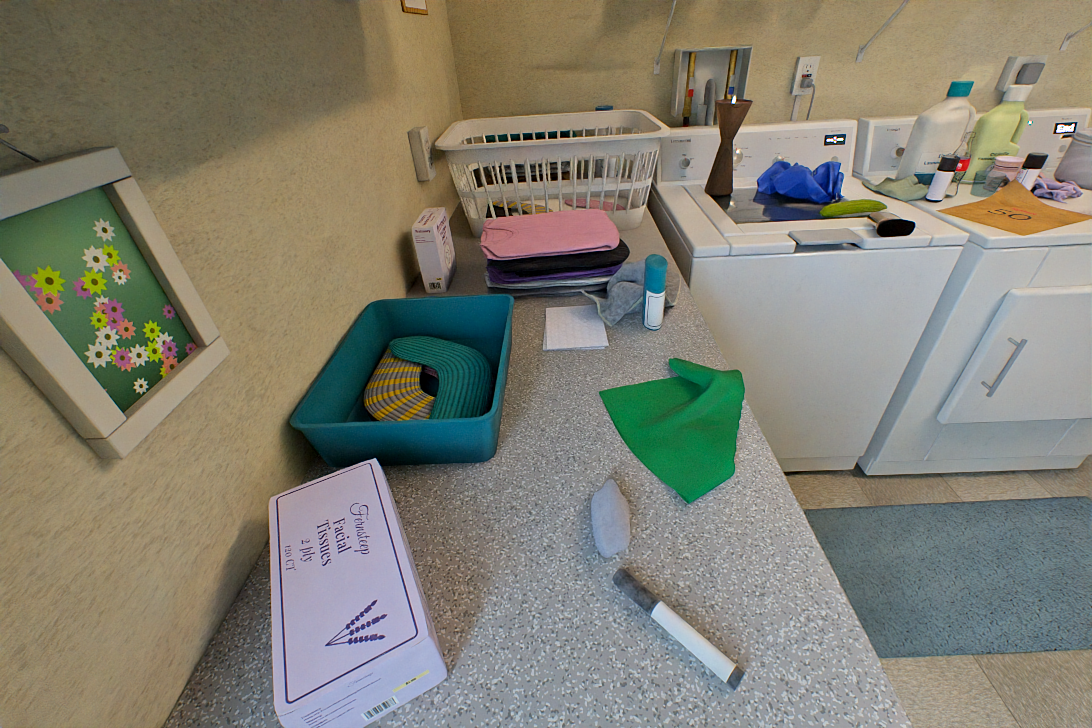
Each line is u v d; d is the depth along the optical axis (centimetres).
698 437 62.2
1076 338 125.3
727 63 162.4
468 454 59.9
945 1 153.0
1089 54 161.6
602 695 39.5
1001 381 128.5
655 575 47.9
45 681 31.1
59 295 32.1
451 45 158.9
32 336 29.6
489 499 56.8
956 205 132.3
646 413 67.2
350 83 80.4
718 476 55.9
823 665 40.5
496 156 113.8
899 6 153.7
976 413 141.1
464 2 152.9
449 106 152.3
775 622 43.6
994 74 165.0
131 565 37.4
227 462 48.2
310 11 68.3
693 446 61.5
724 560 48.8
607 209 141.3
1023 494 159.1
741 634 42.9
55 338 30.9
